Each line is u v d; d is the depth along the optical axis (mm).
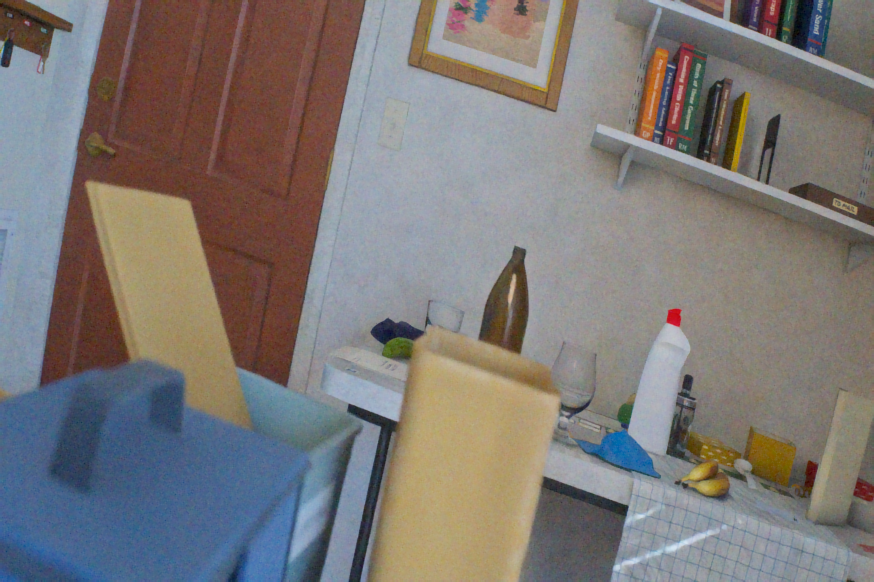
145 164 2382
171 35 2362
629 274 2194
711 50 2086
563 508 2237
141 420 383
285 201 2323
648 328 2191
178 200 589
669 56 2160
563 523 2239
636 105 2155
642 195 2182
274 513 341
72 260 2427
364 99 2271
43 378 2455
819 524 1595
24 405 342
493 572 456
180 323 538
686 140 1986
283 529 363
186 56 2356
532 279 2231
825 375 2124
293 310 2328
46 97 2407
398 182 2274
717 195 2153
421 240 2270
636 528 1493
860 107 2016
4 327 2433
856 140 2092
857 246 2032
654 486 1494
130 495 299
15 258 2423
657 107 1991
